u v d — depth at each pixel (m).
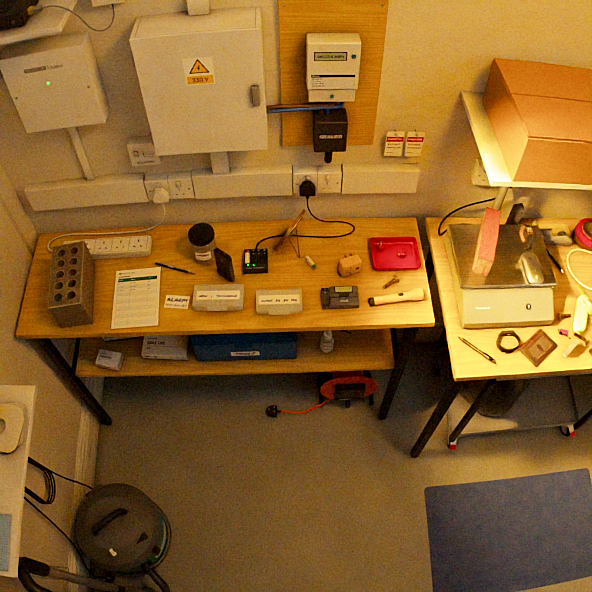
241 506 2.291
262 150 1.645
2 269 1.638
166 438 2.443
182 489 2.328
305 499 2.304
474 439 2.417
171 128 1.417
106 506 1.945
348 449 2.412
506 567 2.117
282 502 2.299
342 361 2.070
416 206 1.874
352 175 1.695
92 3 1.151
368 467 2.369
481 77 1.411
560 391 2.398
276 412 2.479
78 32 1.241
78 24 1.225
